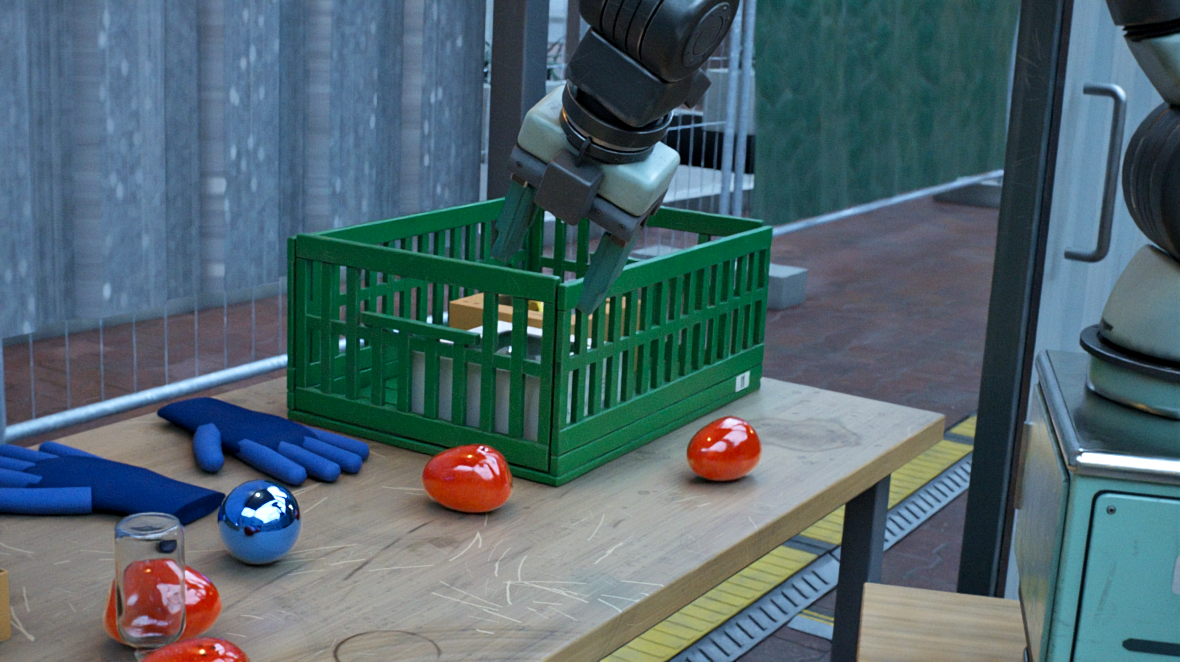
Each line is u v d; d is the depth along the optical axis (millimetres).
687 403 1453
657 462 1346
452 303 1546
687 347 1436
